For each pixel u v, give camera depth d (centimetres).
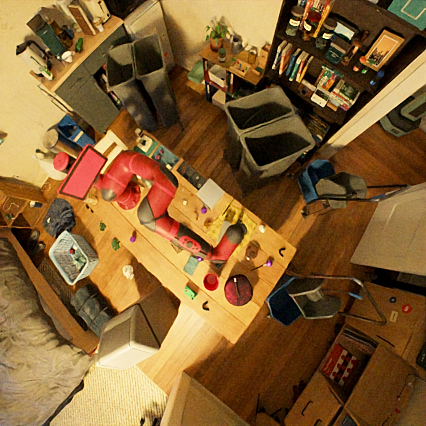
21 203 176.1
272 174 146.4
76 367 125.4
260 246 112.1
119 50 140.1
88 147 69.8
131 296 179.5
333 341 159.2
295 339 162.4
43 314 132.6
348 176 131.3
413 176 187.5
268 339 164.2
